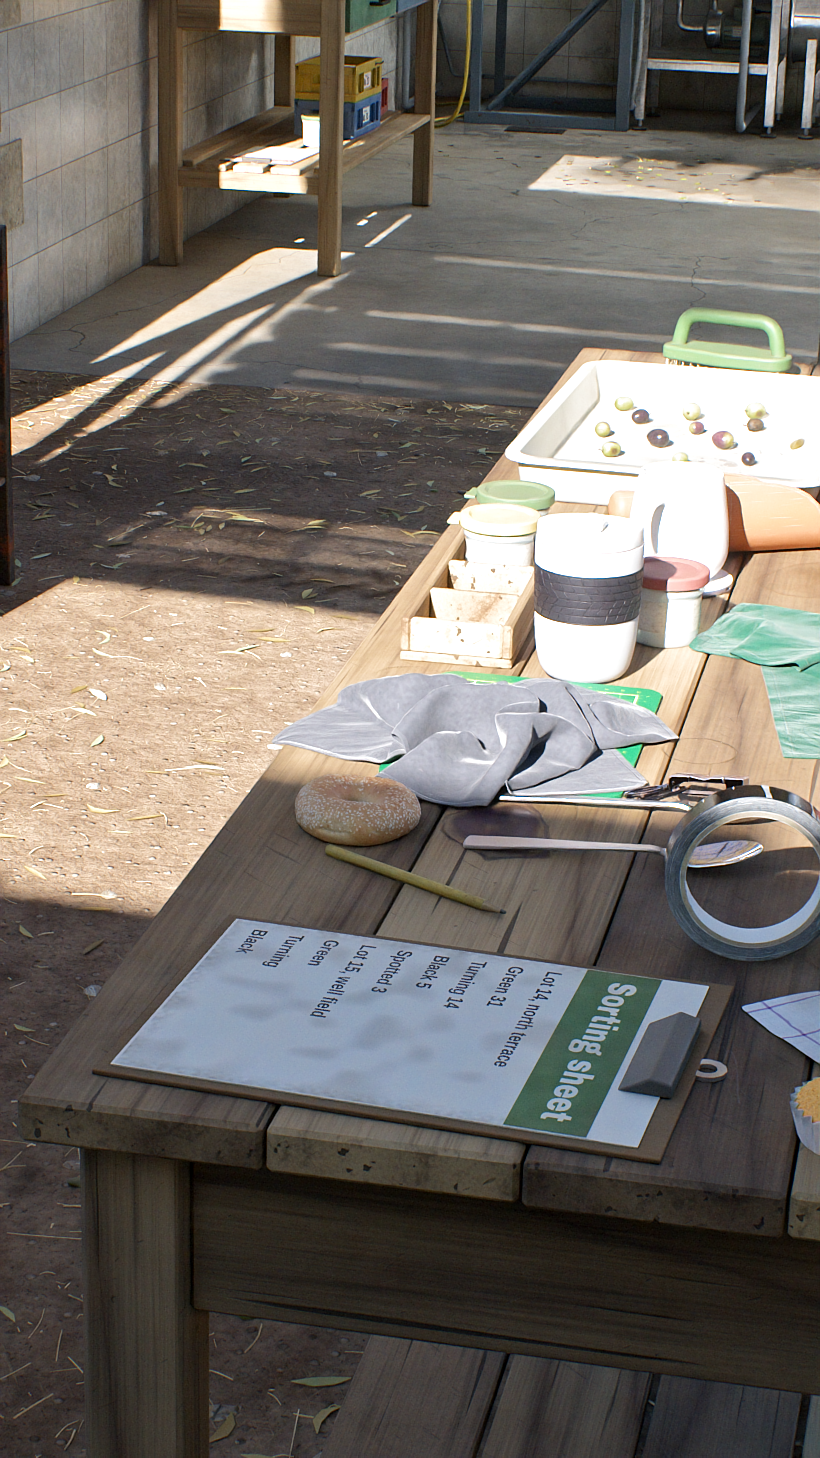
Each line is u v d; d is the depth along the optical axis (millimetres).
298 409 6668
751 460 2810
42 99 7319
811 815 1663
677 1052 1551
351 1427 2295
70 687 4739
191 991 1627
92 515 5748
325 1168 1484
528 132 11235
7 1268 2972
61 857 4037
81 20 7562
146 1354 1585
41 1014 3554
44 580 5310
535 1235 1523
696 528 2383
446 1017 1604
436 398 6807
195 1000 1616
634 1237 1511
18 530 5626
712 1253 1504
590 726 2026
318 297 7945
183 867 4013
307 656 4928
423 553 5553
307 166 8239
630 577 2146
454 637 2205
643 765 2014
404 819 1858
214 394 6781
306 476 6079
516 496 2444
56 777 4336
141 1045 1560
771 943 1693
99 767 4380
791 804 1661
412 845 1859
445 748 1977
